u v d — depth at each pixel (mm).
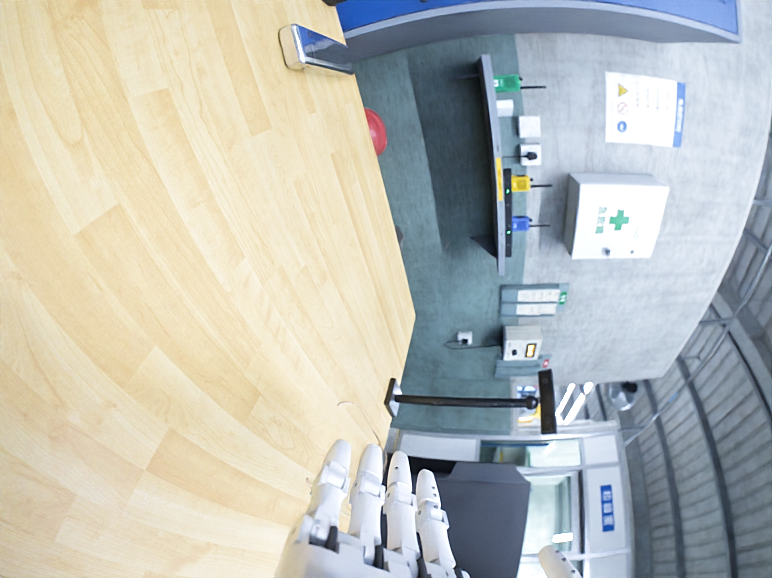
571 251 1109
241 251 202
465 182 1178
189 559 108
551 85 810
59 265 77
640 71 630
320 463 286
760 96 364
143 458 107
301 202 280
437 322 1788
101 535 64
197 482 138
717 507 1490
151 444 114
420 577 71
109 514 74
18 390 50
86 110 76
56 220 73
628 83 681
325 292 324
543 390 445
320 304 313
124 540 75
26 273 60
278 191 244
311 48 236
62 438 66
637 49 579
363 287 430
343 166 372
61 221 76
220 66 159
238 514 163
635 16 323
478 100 935
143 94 107
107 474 83
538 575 2750
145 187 122
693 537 1645
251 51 186
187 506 124
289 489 228
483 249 1374
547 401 427
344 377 359
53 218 72
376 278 484
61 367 74
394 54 884
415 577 72
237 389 189
